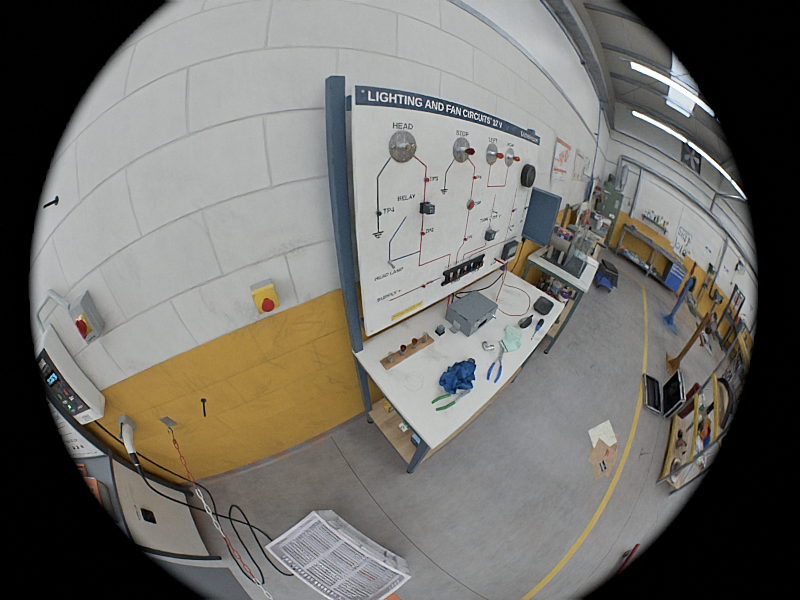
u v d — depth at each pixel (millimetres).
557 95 1024
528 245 1828
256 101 354
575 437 1185
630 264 3821
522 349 944
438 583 453
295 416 1047
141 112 155
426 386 818
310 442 1299
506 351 935
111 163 155
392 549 711
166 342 465
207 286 509
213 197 419
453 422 693
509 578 359
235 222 489
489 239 987
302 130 470
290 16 227
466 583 416
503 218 1036
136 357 385
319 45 336
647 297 2669
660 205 2665
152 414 466
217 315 566
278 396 897
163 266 392
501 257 1226
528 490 946
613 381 1514
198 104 263
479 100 719
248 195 478
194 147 320
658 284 3101
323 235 678
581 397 1477
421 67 519
